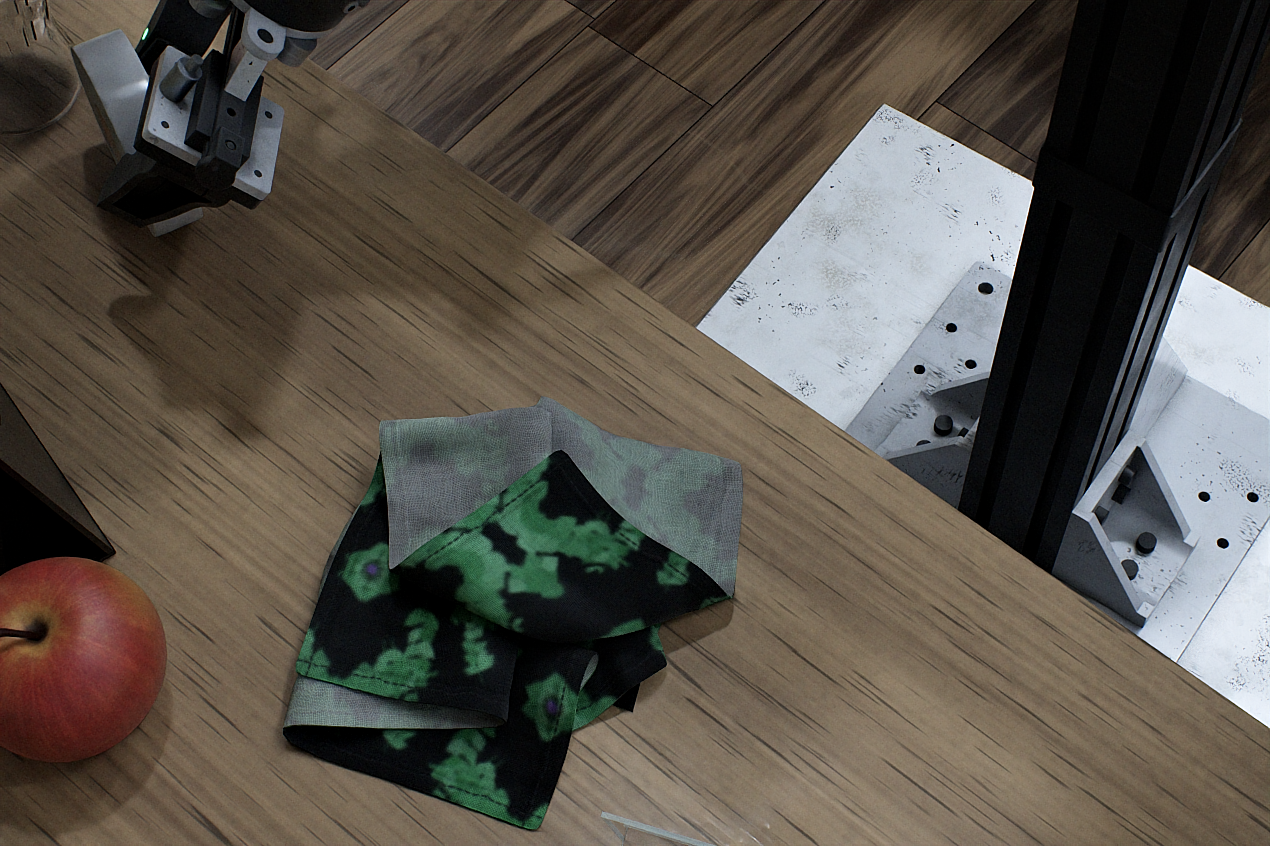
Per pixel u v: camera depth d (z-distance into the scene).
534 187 1.882
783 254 1.262
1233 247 1.834
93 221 0.817
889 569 0.733
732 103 1.927
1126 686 0.708
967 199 1.280
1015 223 1.270
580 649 0.701
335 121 0.840
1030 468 1.072
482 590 0.694
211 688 0.715
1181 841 0.680
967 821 0.685
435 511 0.727
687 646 0.719
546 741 0.697
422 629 0.709
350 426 0.767
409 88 1.944
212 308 0.795
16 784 0.698
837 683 0.711
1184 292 1.242
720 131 1.910
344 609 0.715
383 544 0.726
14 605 0.665
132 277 0.803
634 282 1.827
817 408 1.206
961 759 0.696
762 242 1.846
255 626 0.726
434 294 0.796
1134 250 0.891
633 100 1.931
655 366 0.777
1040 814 0.686
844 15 1.978
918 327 1.233
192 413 0.771
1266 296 1.807
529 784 0.693
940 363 1.208
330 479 0.756
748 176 1.884
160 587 0.735
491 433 0.728
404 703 0.705
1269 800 0.687
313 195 0.821
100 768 0.701
